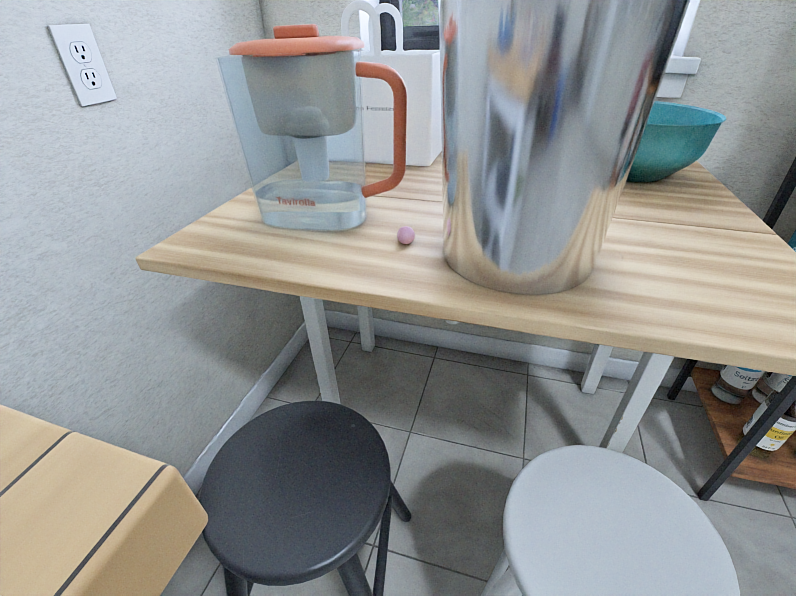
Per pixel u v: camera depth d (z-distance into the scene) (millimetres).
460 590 833
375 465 602
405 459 1097
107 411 751
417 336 1478
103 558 98
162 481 115
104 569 97
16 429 130
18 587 91
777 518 922
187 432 974
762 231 563
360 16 940
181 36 781
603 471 582
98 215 679
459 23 331
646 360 779
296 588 844
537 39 296
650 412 1199
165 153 793
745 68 781
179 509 122
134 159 729
